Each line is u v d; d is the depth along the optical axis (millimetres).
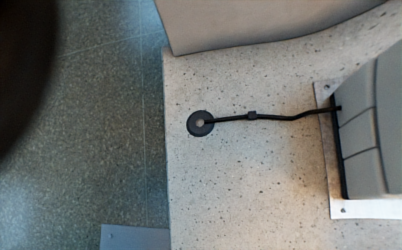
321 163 309
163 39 1202
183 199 360
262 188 330
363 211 287
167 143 376
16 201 1377
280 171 325
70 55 1364
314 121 316
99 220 1212
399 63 221
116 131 1230
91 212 1229
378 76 234
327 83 312
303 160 317
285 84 332
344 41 315
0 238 1389
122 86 1244
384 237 283
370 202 286
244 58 353
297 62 329
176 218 361
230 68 358
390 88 223
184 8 283
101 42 1310
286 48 335
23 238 1339
